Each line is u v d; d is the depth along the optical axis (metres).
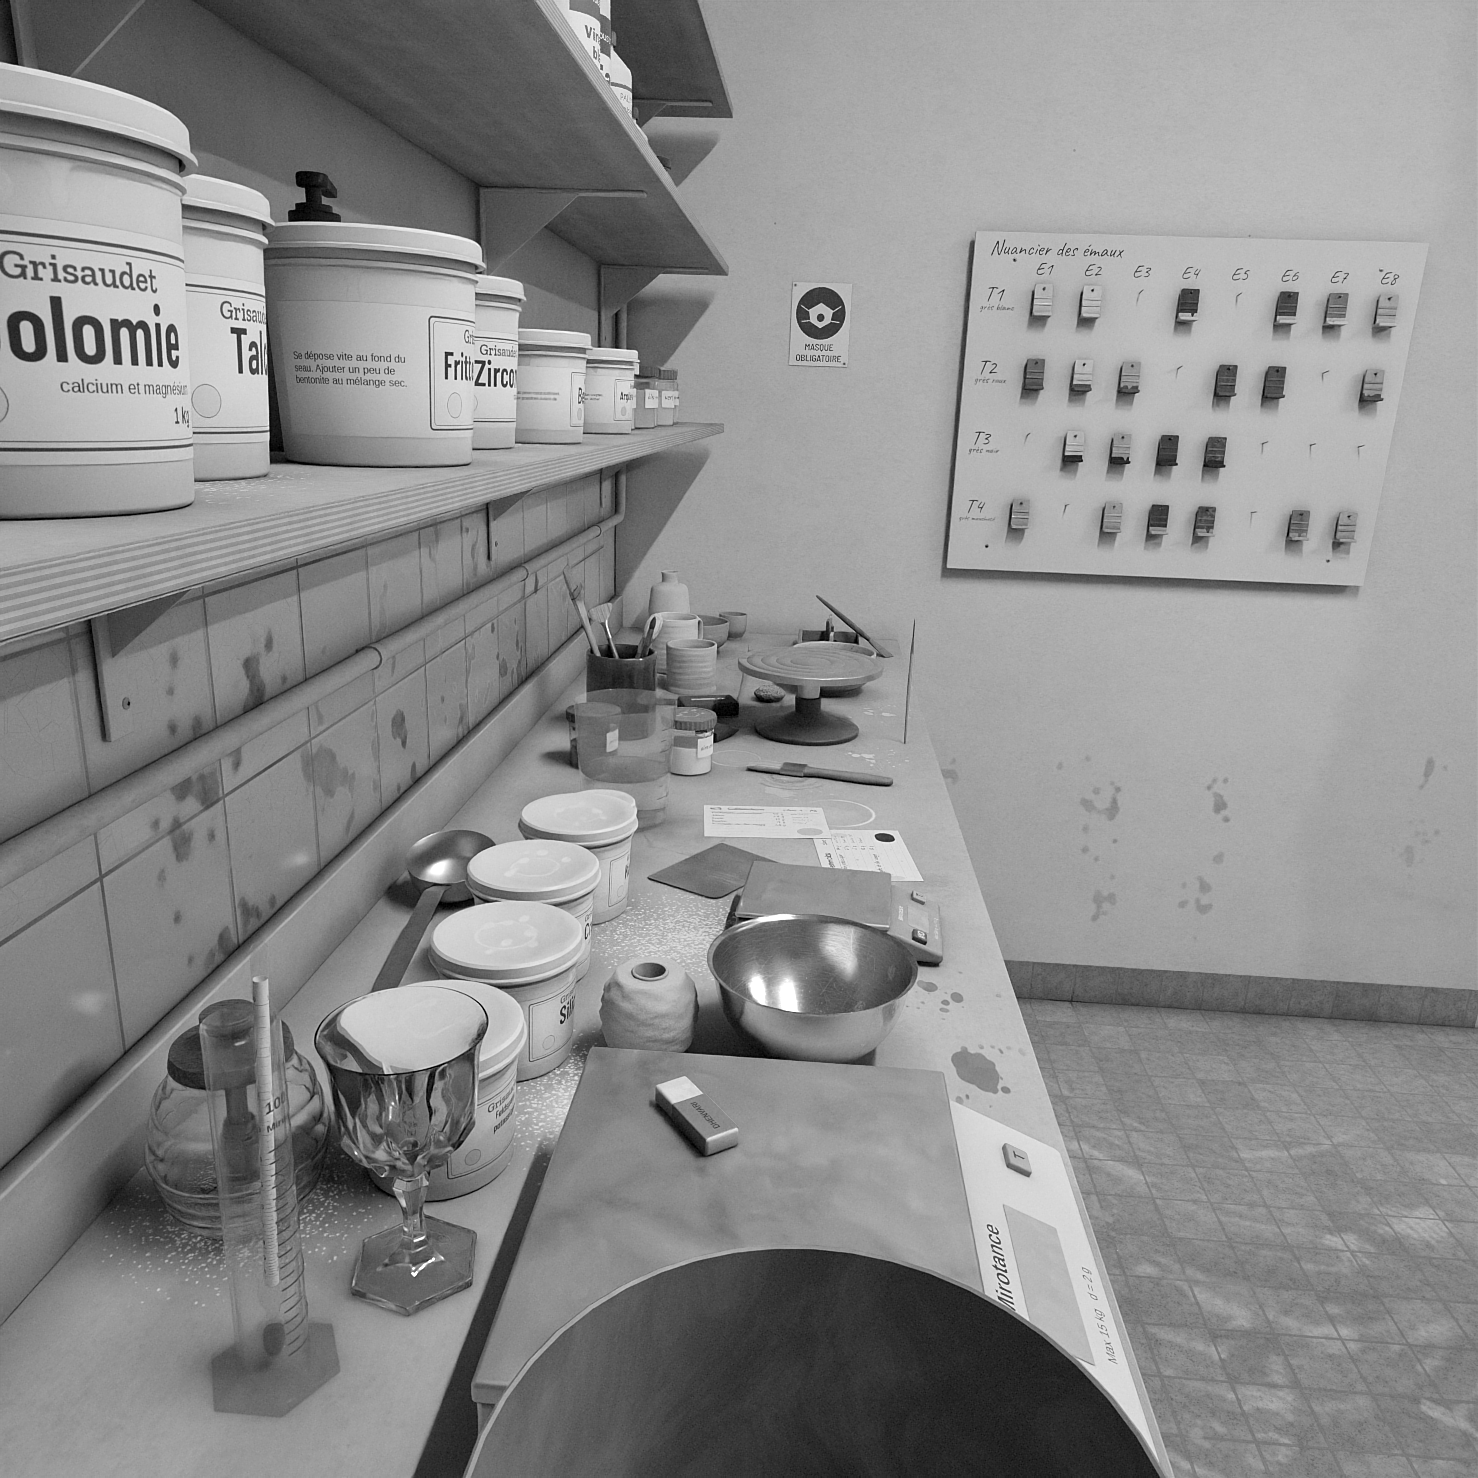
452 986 0.764
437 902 1.024
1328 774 2.501
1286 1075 2.428
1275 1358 1.694
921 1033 0.915
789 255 2.280
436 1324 0.613
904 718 1.840
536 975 0.802
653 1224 0.586
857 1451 0.420
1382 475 2.291
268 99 0.860
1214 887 2.595
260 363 0.547
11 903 0.619
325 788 1.021
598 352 1.352
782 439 2.383
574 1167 0.627
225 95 0.799
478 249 0.676
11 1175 0.612
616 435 1.367
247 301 0.528
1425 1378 1.668
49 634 0.638
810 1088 0.707
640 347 2.351
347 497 0.476
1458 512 2.327
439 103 0.978
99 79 0.662
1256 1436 1.563
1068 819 2.574
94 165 0.349
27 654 0.621
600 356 1.354
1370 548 2.360
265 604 0.890
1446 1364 1.694
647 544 2.466
